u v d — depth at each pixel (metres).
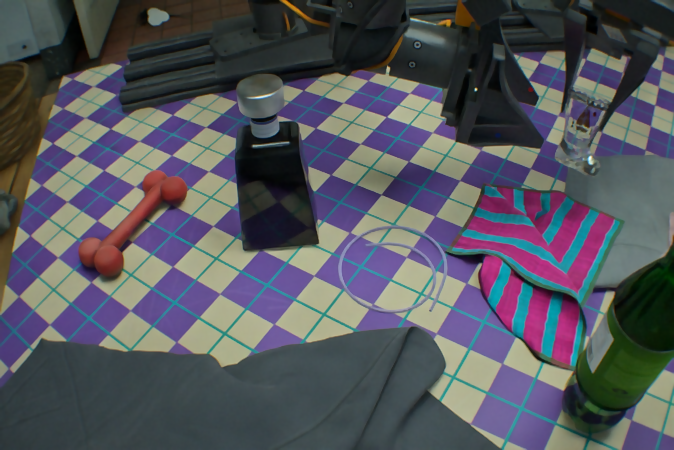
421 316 0.517
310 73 0.799
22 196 1.071
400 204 0.618
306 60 0.768
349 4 0.428
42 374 0.473
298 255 0.572
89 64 2.390
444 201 0.620
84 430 0.434
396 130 0.709
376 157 0.673
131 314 0.525
